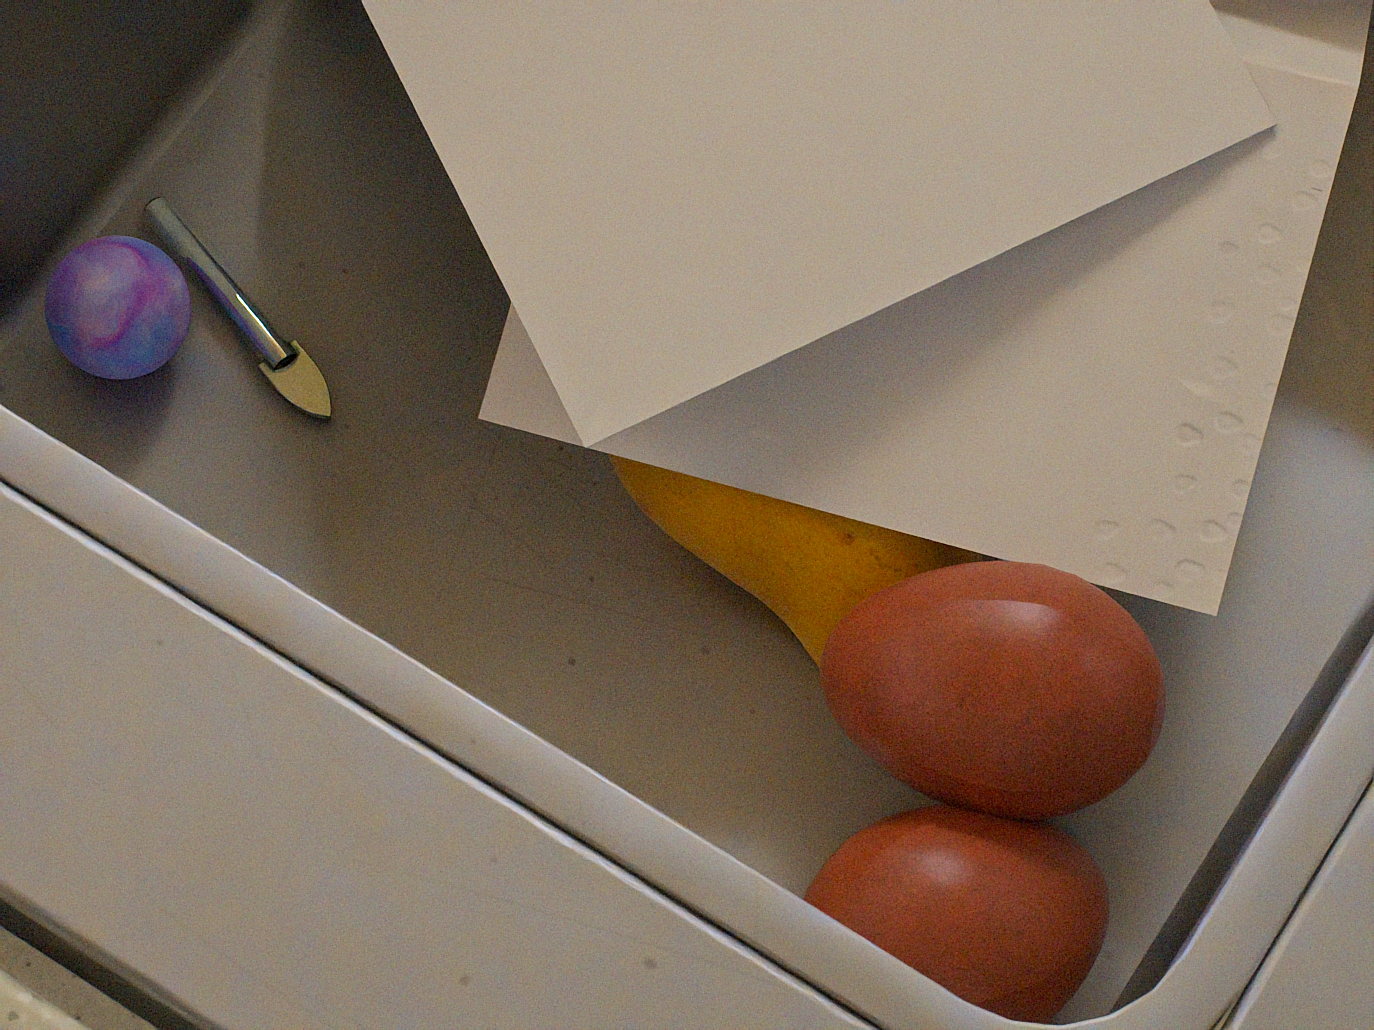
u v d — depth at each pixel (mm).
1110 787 783
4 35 827
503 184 794
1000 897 766
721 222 793
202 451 875
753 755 840
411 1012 610
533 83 801
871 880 768
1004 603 774
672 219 793
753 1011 609
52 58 851
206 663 637
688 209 794
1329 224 896
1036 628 769
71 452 655
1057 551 797
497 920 617
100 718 633
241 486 871
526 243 791
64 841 624
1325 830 621
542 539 864
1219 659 848
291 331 888
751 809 835
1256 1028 607
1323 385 877
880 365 806
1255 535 861
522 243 791
